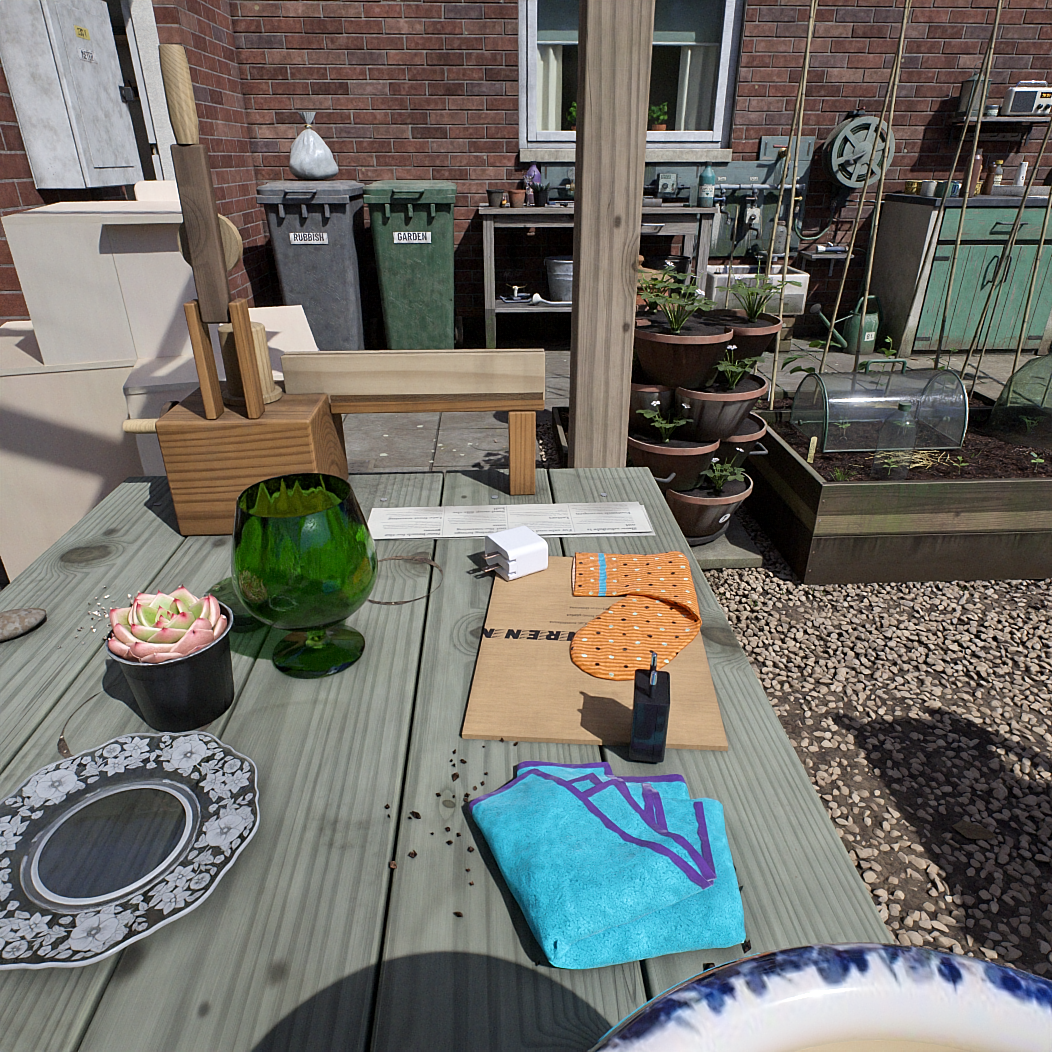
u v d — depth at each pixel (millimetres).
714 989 161
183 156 622
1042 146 2738
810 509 2078
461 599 659
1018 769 1505
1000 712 1658
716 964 362
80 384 1698
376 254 4059
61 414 1712
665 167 4541
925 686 1732
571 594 659
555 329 4966
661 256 4650
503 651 583
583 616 627
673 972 358
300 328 2017
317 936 375
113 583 683
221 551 739
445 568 708
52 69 2155
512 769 477
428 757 486
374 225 3980
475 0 4127
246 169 4301
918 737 1580
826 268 4887
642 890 362
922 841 1340
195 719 505
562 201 4440
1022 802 1431
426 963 362
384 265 4078
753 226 4722
